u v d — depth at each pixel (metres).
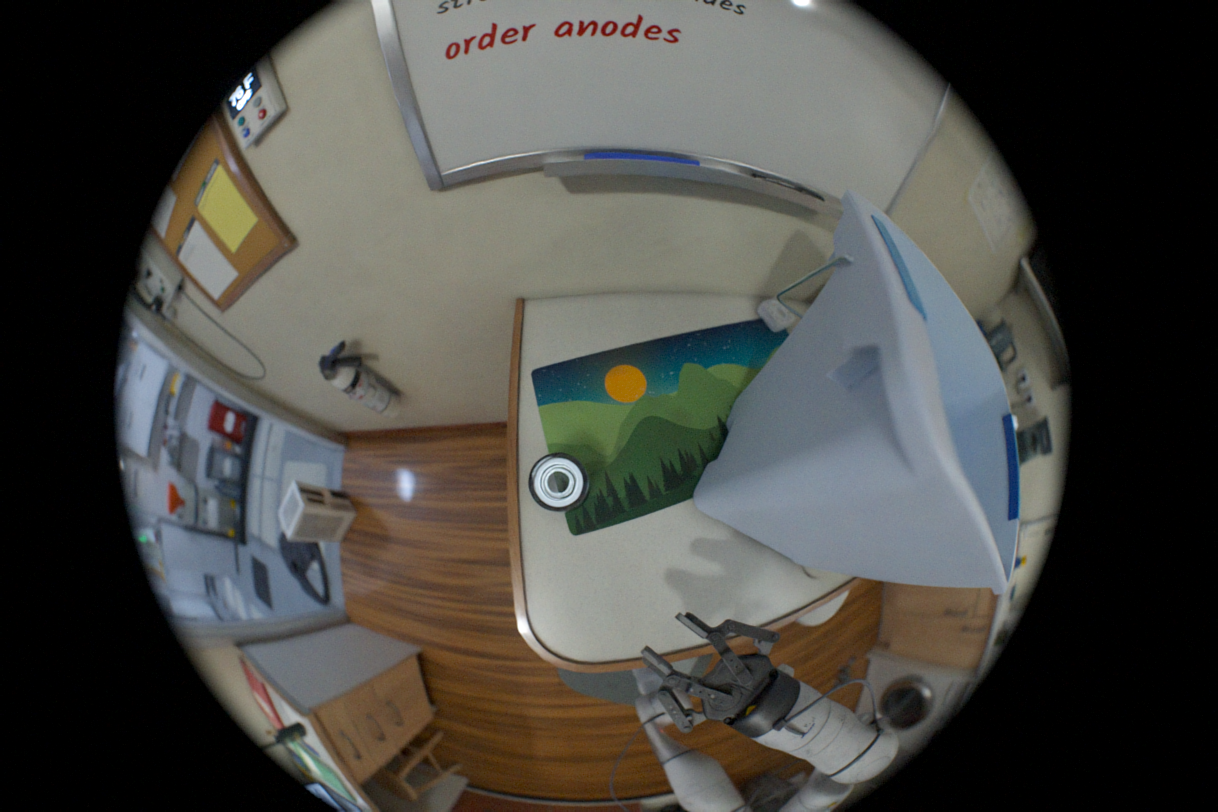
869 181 0.179
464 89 0.132
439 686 0.674
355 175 0.183
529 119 0.187
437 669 0.717
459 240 0.343
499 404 0.945
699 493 0.325
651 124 0.199
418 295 0.429
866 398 0.088
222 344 0.280
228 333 0.251
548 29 0.082
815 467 0.116
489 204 0.297
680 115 0.184
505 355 0.663
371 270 0.342
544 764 0.490
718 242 0.382
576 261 0.419
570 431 0.392
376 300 0.409
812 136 0.159
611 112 0.186
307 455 1.095
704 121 0.187
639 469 0.370
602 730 0.615
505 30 0.074
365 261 0.321
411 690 0.533
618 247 0.396
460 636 0.805
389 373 0.661
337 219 0.229
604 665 0.257
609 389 0.416
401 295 0.417
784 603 0.279
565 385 0.419
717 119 0.181
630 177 0.281
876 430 0.074
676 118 0.189
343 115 0.096
